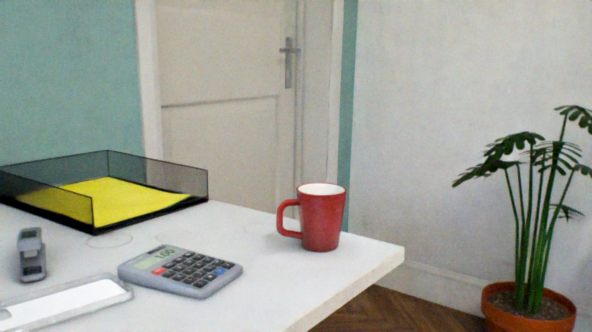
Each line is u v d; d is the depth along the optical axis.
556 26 1.815
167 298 0.674
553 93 1.856
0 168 1.078
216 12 1.816
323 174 2.241
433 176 2.169
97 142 1.333
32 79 1.183
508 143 1.554
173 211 1.019
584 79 1.794
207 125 1.854
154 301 0.666
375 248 0.851
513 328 1.641
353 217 2.438
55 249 0.831
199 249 0.836
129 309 0.646
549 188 1.577
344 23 2.172
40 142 1.218
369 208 2.378
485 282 2.118
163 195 1.105
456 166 2.105
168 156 1.737
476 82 2.002
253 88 2.015
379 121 2.269
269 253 0.822
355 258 0.809
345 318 2.112
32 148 1.205
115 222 0.918
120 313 0.636
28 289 0.697
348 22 2.196
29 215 0.993
